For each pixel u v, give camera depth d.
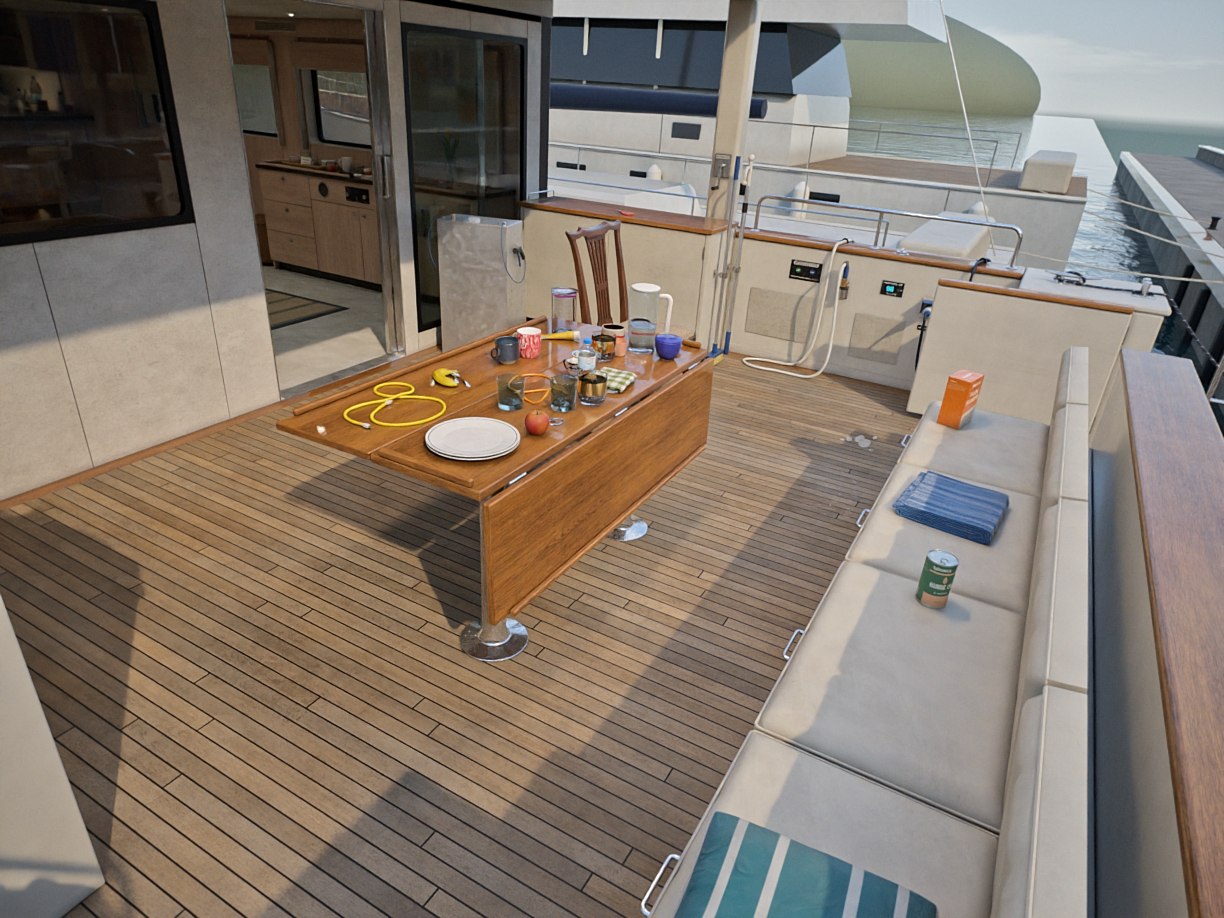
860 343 4.823
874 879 1.151
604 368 2.587
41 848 1.510
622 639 2.490
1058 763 1.079
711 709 2.232
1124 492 2.174
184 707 2.124
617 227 4.065
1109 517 2.284
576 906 1.677
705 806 1.930
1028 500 2.511
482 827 1.840
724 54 4.635
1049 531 1.705
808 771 1.455
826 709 1.604
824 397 4.588
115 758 1.958
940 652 1.797
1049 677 1.246
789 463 3.743
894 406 4.521
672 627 2.559
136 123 7.553
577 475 2.192
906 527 2.310
